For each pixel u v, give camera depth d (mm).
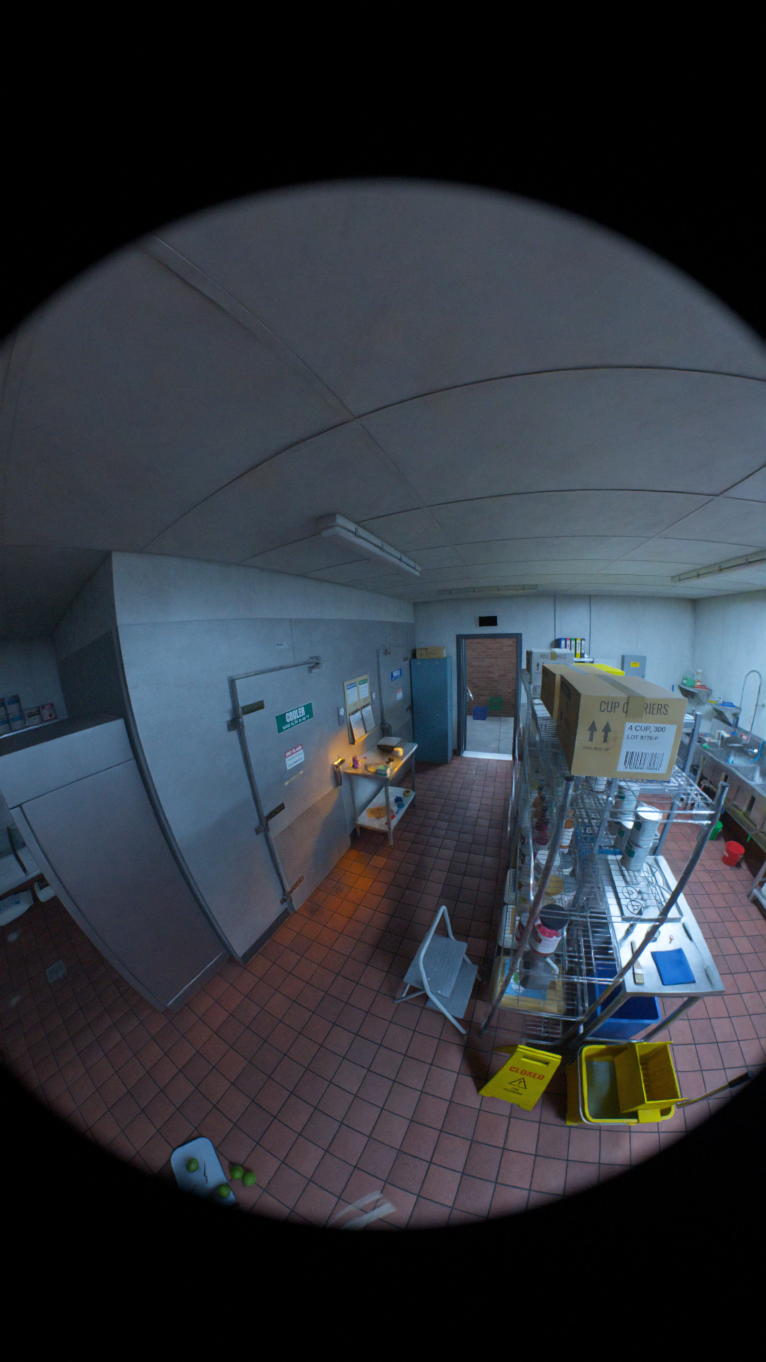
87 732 945
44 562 731
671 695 588
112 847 1004
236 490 744
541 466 678
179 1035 940
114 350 175
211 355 258
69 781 856
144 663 1105
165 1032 930
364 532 1264
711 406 245
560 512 1003
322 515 1059
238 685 1599
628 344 205
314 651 2338
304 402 428
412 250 131
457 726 4879
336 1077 860
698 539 949
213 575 1413
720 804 425
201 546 1149
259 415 441
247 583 1648
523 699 4309
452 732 4939
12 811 618
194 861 1322
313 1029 1132
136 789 1158
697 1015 673
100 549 839
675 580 1791
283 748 1978
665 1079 361
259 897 1751
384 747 3247
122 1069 622
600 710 664
